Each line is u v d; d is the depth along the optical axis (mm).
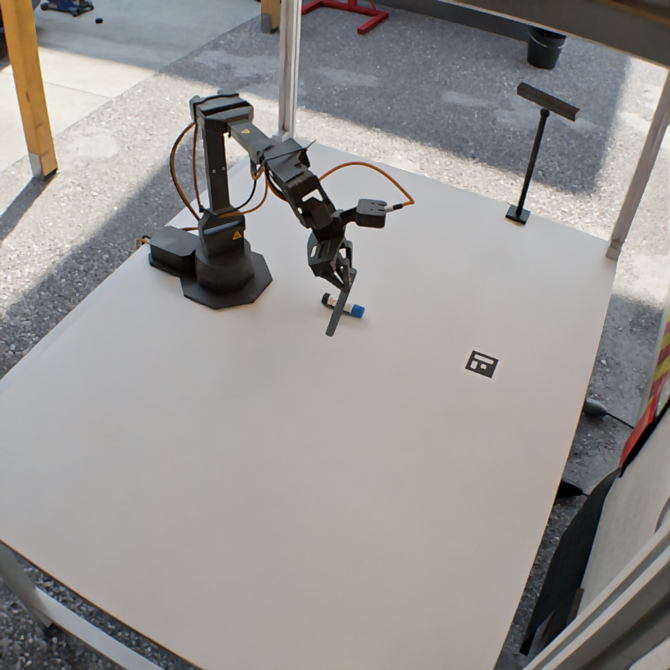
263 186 1832
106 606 986
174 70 4071
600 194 3339
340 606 1021
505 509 1165
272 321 1467
